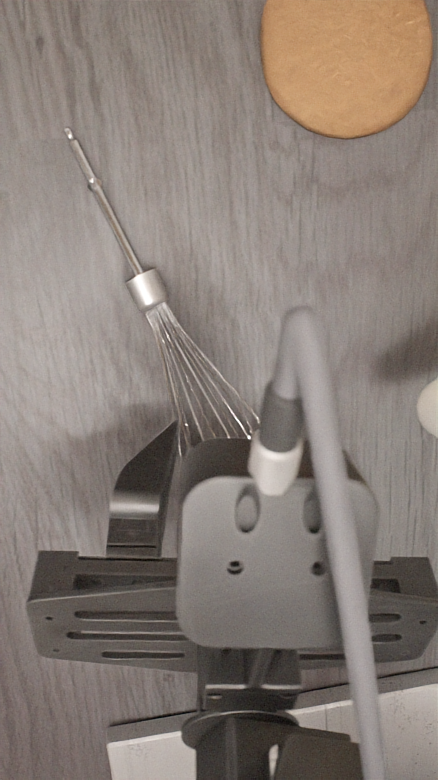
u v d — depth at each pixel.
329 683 0.388
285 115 0.309
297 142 0.313
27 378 0.322
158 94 0.299
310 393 0.120
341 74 0.297
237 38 0.298
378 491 0.363
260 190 0.316
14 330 0.315
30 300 0.313
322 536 0.148
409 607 0.222
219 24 0.296
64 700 0.366
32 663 0.358
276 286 0.328
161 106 0.301
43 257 0.309
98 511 0.343
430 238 0.333
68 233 0.308
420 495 0.367
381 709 0.378
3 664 0.356
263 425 0.134
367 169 0.321
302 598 0.153
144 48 0.294
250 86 0.304
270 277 0.326
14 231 0.305
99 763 0.380
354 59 0.295
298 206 0.320
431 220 0.331
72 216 0.307
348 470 0.150
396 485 0.363
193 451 0.163
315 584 0.152
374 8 0.292
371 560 0.151
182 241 0.316
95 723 0.373
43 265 0.310
